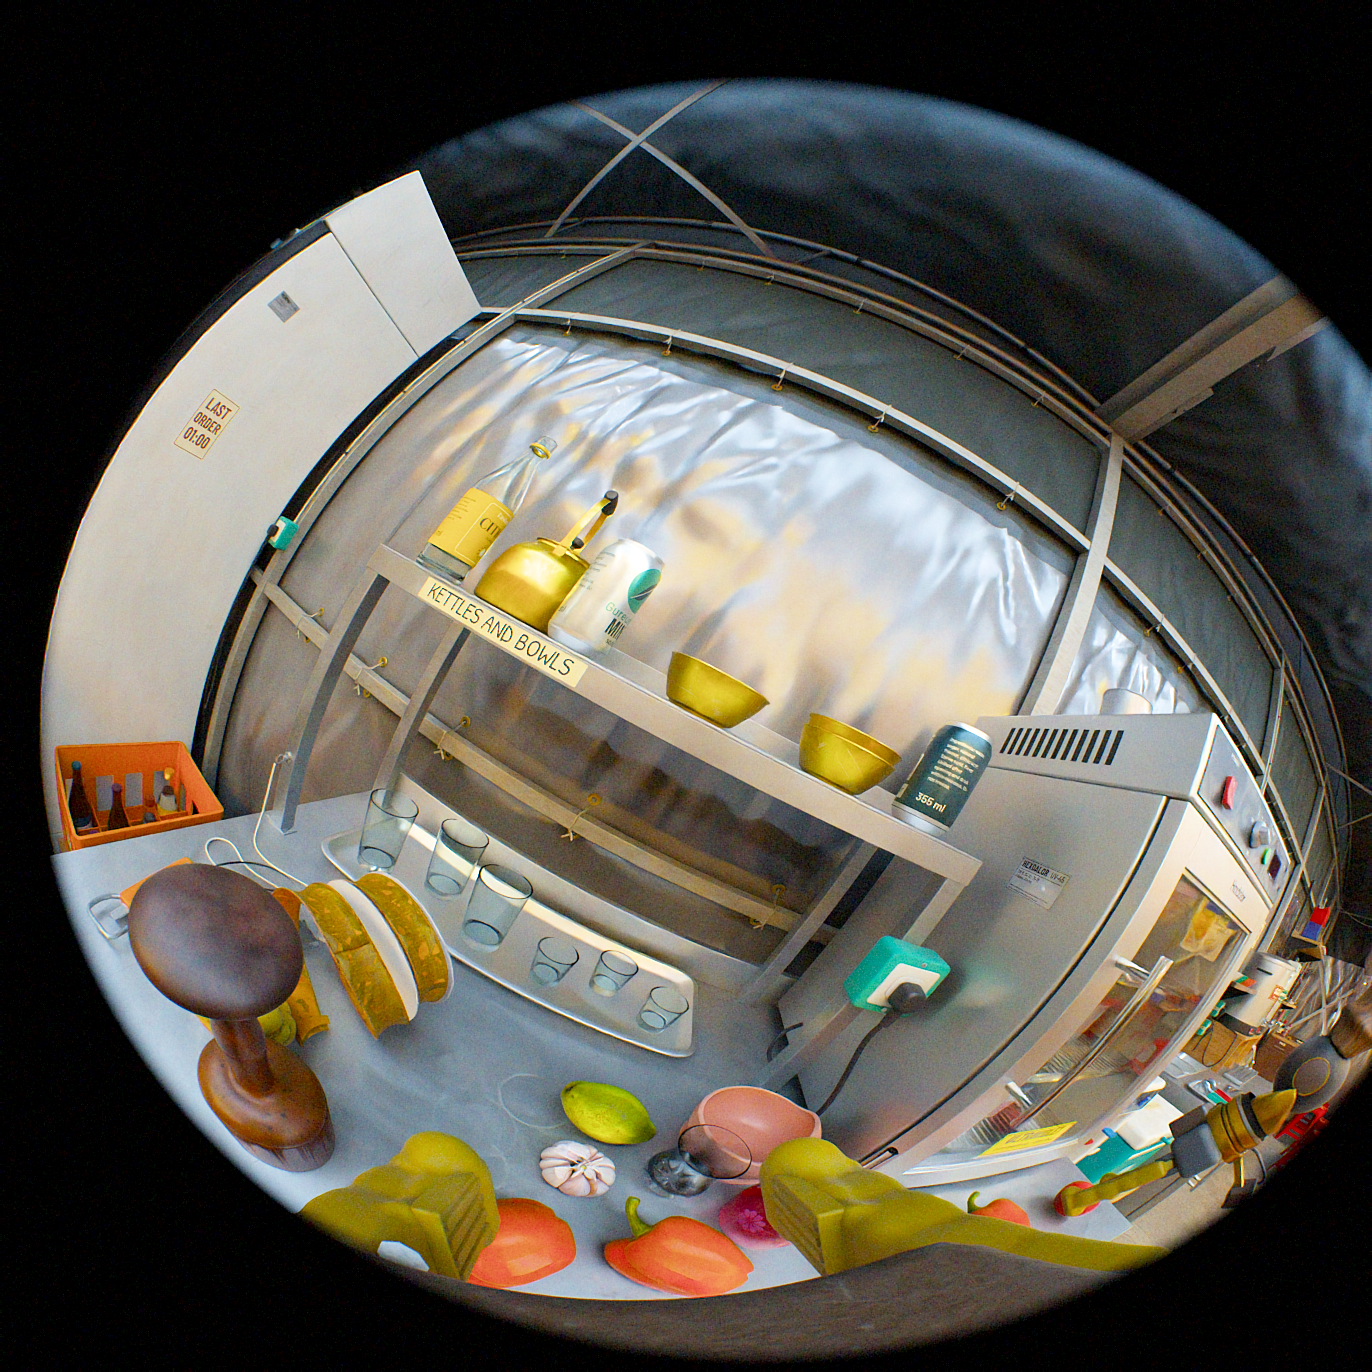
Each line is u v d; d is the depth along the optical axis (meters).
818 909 0.555
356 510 0.586
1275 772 0.889
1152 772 0.261
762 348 0.683
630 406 0.659
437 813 0.525
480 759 0.572
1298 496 0.425
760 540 0.689
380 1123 0.097
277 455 0.362
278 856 0.252
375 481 0.590
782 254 0.689
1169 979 0.322
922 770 0.398
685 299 0.665
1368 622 0.446
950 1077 0.232
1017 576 0.718
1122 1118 0.329
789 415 0.676
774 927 0.658
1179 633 0.789
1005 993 0.261
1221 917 0.325
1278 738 0.888
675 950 0.559
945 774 0.381
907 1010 0.286
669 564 0.666
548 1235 0.060
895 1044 0.314
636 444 0.661
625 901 0.639
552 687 0.643
